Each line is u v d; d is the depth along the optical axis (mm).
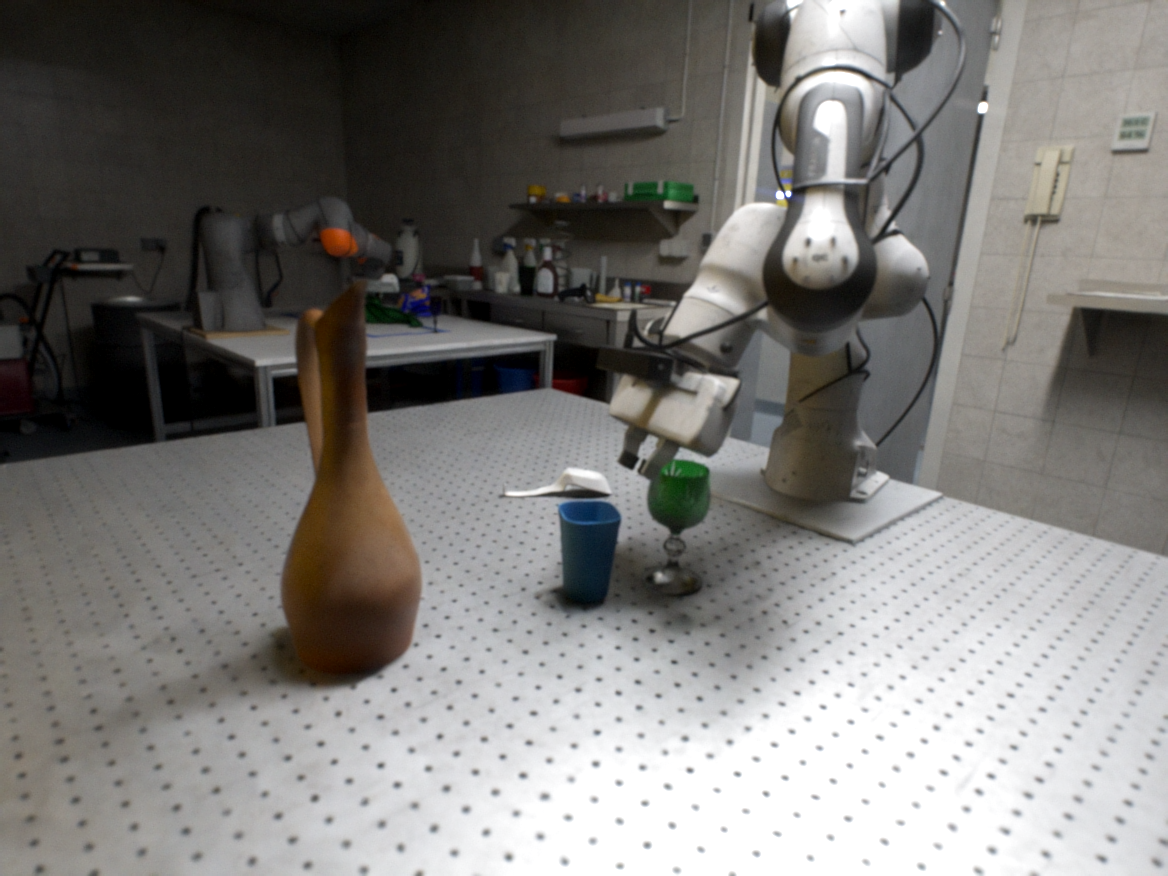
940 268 2412
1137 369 2168
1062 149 2198
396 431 1398
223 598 744
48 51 4213
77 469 1114
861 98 683
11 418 3856
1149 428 2170
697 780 516
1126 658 697
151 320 3102
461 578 807
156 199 4760
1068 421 2320
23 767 504
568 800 493
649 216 3454
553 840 460
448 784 503
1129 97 2081
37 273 3814
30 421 3952
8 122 4161
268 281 5380
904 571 869
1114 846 472
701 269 763
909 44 813
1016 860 458
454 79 4401
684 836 467
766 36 857
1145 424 2175
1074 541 982
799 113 695
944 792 514
